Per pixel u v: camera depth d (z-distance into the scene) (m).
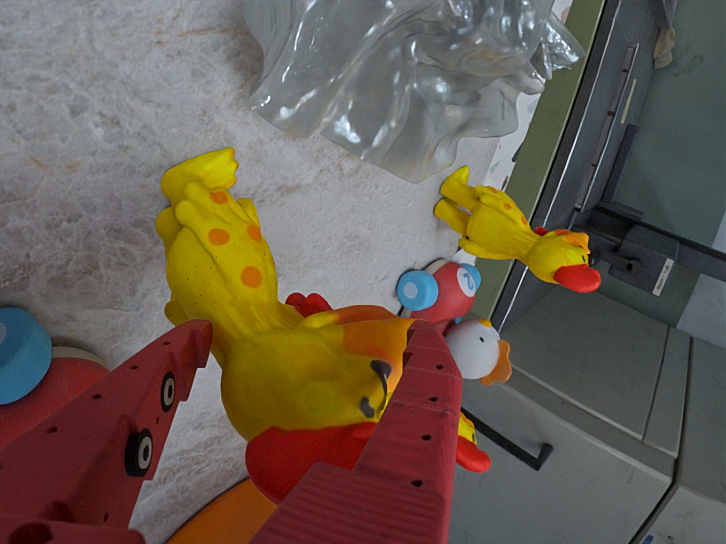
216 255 0.096
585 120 0.602
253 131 0.165
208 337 0.080
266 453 0.057
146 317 0.134
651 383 0.604
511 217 0.259
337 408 0.071
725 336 0.789
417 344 0.081
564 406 0.511
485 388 0.549
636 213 0.762
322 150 0.199
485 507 0.481
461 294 0.289
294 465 0.057
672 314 0.871
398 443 0.051
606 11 0.610
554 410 0.498
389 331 0.100
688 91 1.000
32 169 0.096
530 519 0.442
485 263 0.609
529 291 0.631
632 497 0.391
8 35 0.086
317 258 0.212
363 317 0.106
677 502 0.361
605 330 0.779
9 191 0.091
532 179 0.607
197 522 0.153
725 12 0.991
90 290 0.114
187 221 0.102
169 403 0.058
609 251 0.629
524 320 0.750
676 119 1.000
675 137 0.990
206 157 0.146
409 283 0.278
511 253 0.249
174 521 0.148
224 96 0.151
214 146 0.151
